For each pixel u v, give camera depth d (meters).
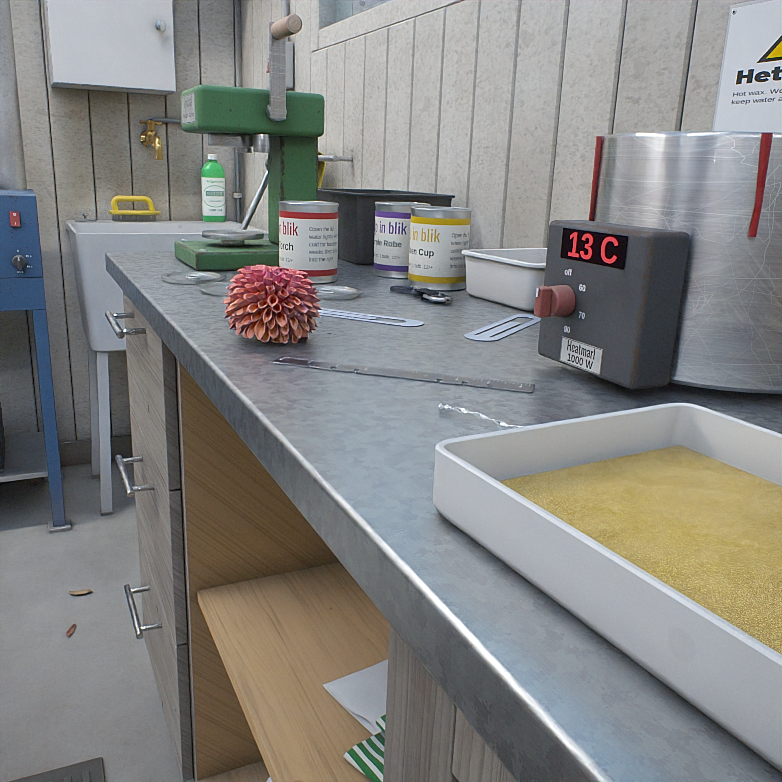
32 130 2.372
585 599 0.274
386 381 0.592
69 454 2.674
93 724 1.465
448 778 0.352
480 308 0.925
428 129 1.468
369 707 0.876
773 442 0.395
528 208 1.201
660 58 0.934
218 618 1.048
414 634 0.310
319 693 0.907
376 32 1.633
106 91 2.432
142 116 2.497
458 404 0.540
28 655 1.659
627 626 0.256
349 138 1.814
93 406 2.525
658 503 0.362
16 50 2.298
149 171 2.552
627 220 0.593
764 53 0.801
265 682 0.922
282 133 1.162
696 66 0.886
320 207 1.038
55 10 2.186
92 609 1.837
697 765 0.215
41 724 1.460
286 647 0.991
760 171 0.522
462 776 0.339
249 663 0.956
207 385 0.641
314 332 0.756
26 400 2.575
